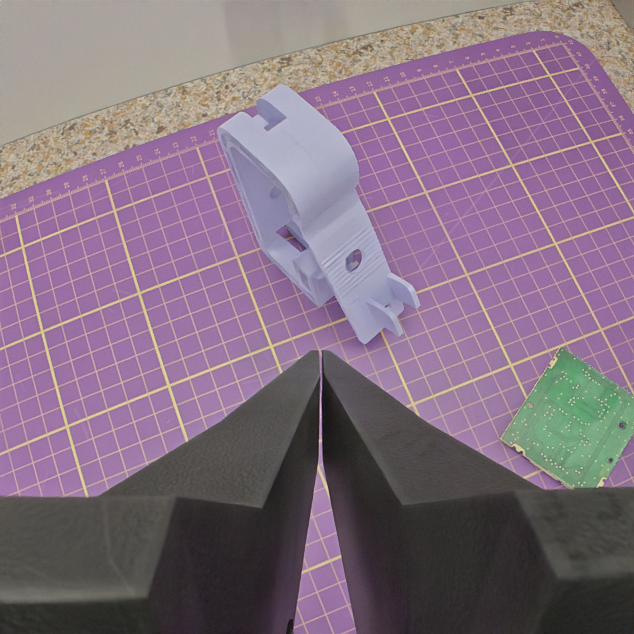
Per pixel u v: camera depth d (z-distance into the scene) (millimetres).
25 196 240
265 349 230
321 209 168
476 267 243
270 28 249
